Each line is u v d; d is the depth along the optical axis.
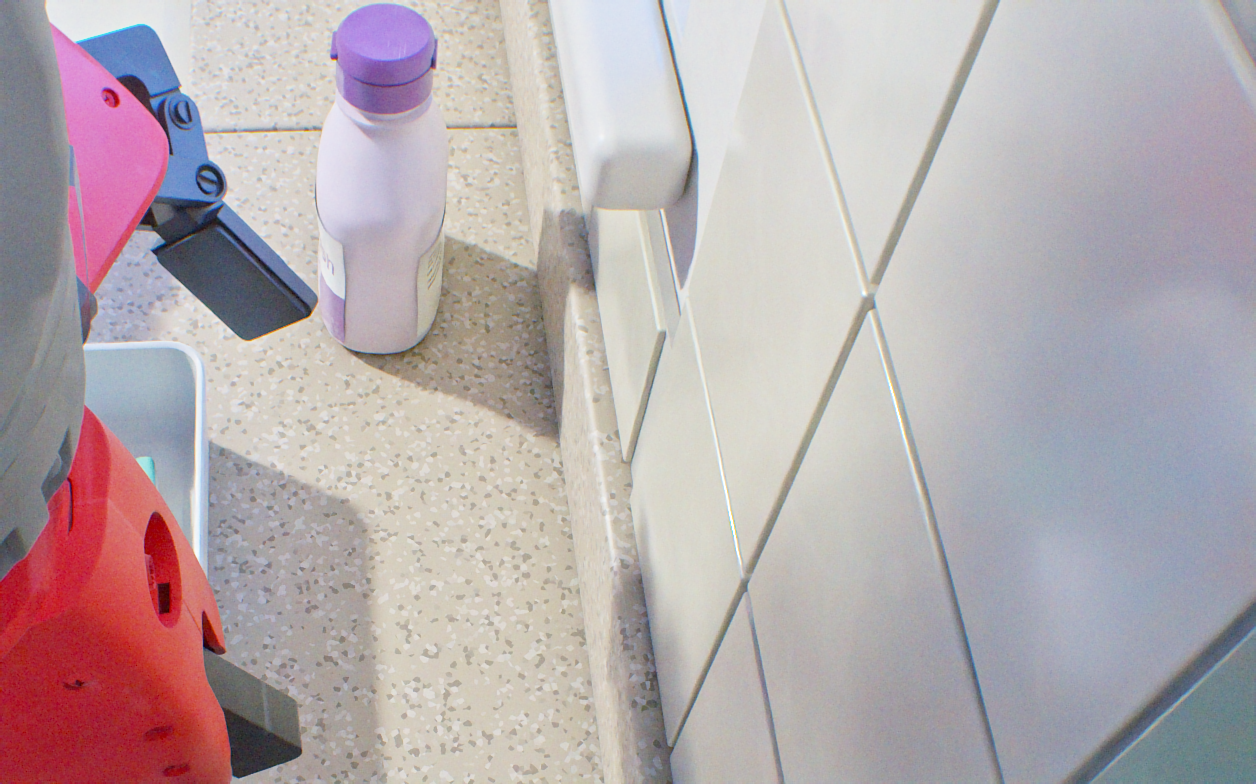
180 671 0.266
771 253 0.313
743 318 0.337
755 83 0.317
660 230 0.442
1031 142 0.193
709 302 0.367
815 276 0.286
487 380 0.576
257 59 0.656
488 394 0.573
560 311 0.546
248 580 0.527
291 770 0.493
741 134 0.330
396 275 0.537
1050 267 0.190
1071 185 0.183
